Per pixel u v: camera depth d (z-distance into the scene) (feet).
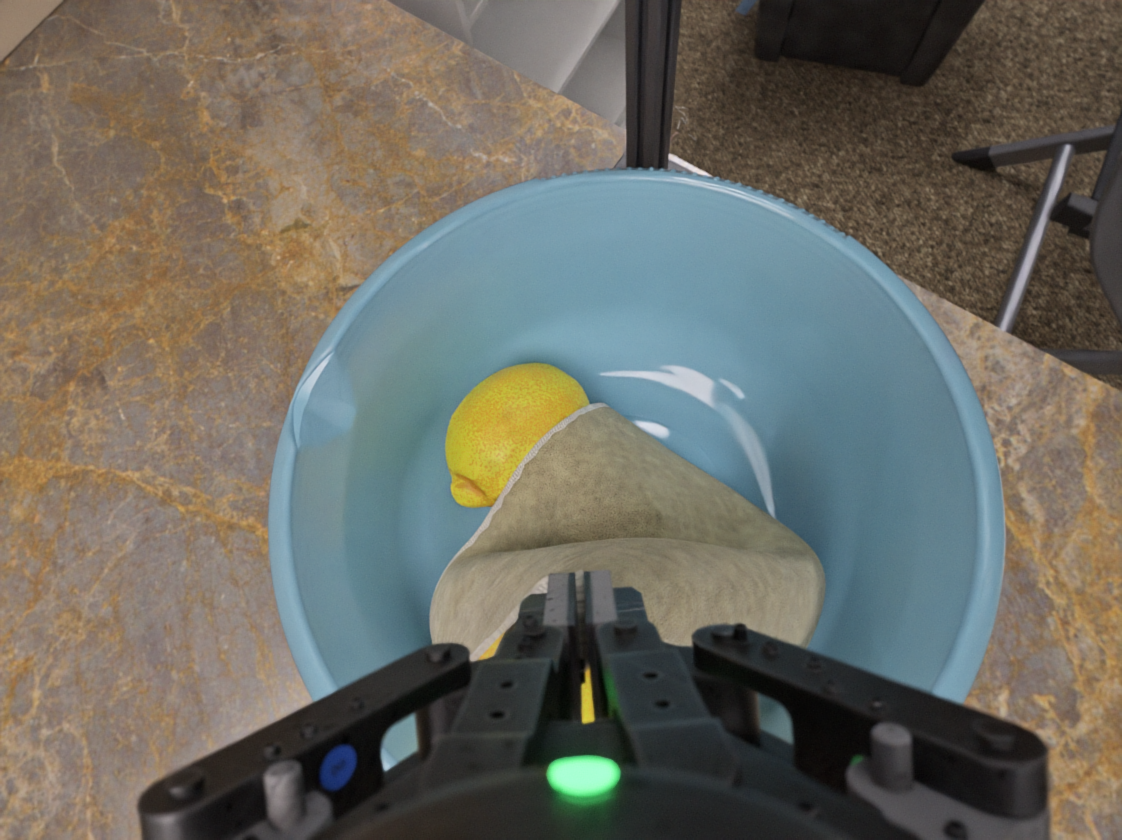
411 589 1.345
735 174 4.585
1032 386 1.464
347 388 1.195
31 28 1.986
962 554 0.994
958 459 1.029
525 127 1.756
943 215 4.370
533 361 1.522
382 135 1.789
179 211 1.782
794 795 0.310
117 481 1.594
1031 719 1.298
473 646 0.891
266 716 1.423
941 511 1.052
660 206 1.217
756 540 1.271
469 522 1.478
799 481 1.413
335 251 1.708
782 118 4.667
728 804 0.184
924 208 4.395
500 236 1.241
